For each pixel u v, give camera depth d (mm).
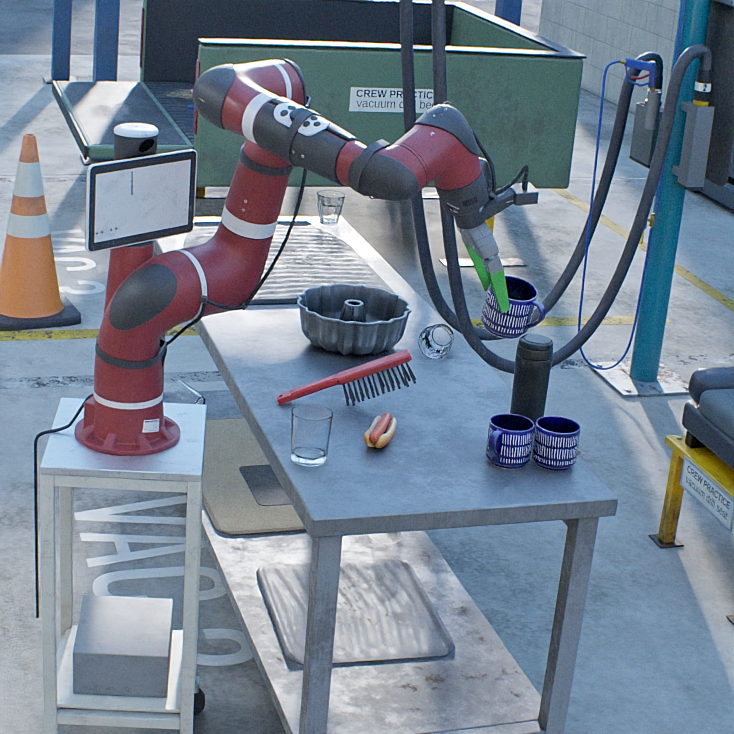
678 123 5237
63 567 3207
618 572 4189
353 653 3203
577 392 5462
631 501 4632
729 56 5102
